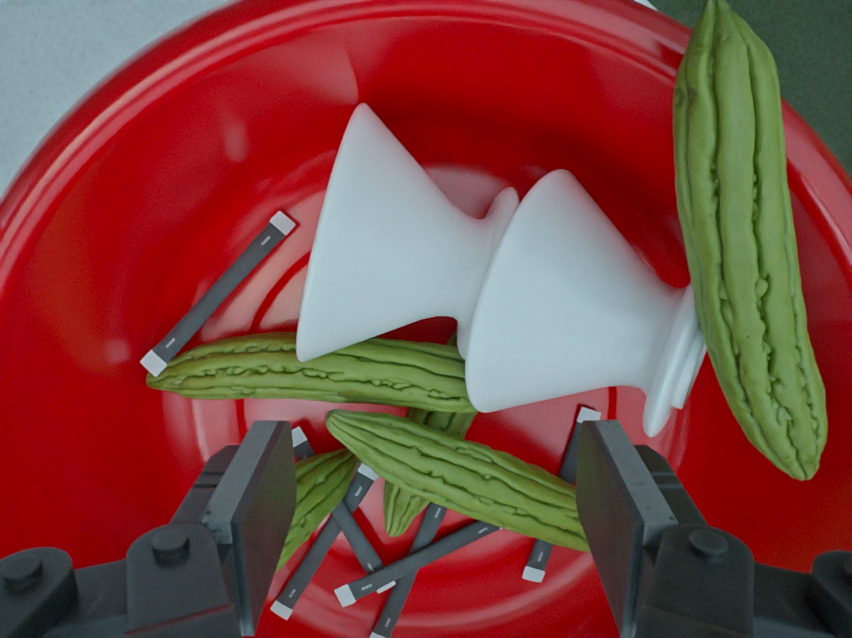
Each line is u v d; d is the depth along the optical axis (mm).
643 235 358
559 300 266
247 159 323
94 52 361
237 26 224
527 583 400
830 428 275
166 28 358
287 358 334
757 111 195
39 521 286
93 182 247
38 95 365
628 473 111
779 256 211
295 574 390
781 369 227
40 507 288
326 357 331
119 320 327
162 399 378
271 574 119
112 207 270
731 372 237
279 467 126
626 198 346
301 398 345
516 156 357
